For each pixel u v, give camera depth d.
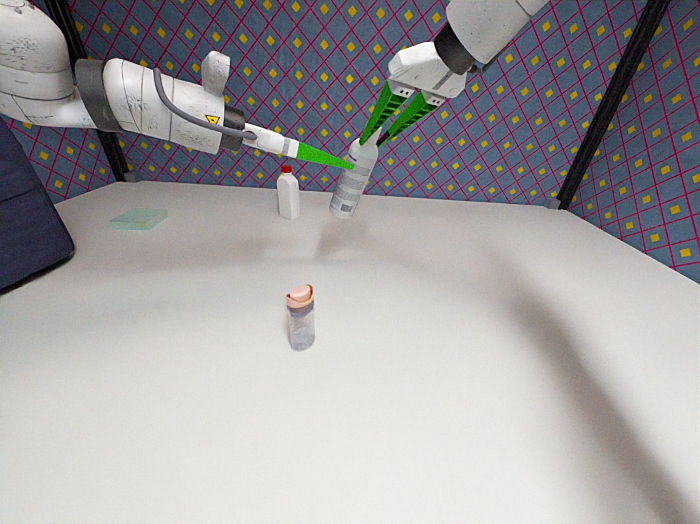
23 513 0.264
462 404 0.387
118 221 0.757
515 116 1.009
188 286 0.573
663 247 0.792
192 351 0.435
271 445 0.328
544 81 0.951
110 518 0.265
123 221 0.758
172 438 0.328
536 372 0.441
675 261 0.761
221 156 1.097
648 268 0.763
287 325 0.496
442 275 0.668
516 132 1.037
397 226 0.905
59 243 0.581
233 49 0.915
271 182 1.149
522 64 0.926
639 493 0.309
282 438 0.335
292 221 0.887
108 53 0.925
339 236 0.815
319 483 0.299
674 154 0.778
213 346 0.446
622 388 0.425
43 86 0.252
